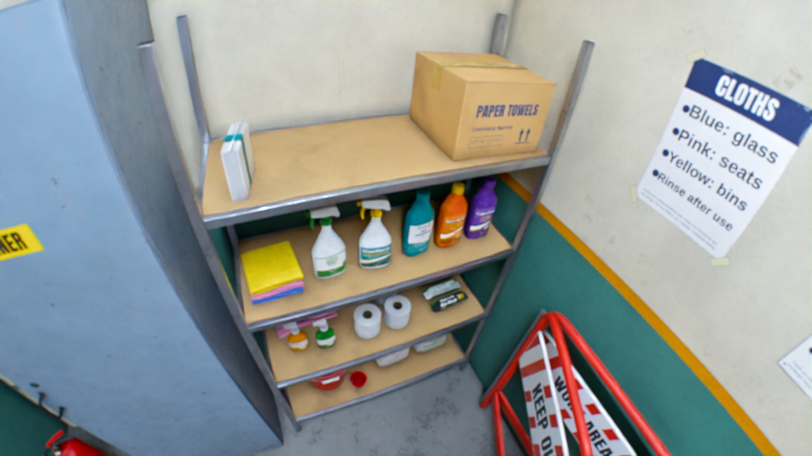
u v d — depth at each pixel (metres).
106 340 0.595
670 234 0.716
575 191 0.989
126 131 0.481
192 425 0.961
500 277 1.333
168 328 0.656
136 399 0.758
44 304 0.472
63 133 0.350
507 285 1.418
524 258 1.282
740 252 0.555
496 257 1.187
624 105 0.766
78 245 0.452
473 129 0.838
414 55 1.012
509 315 1.441
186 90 0.789
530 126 0.906
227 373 0.849
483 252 1.199
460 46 1.053
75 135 0.361
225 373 0.844
